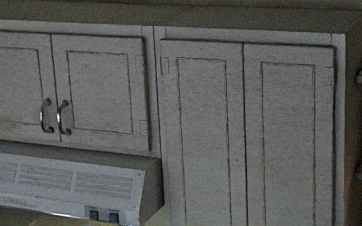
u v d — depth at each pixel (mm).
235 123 2065
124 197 2141
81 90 2229
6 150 2340
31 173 2265
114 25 2150
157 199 2222
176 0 2390
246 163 2095
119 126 2213
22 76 2298
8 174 2296
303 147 2008
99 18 2235
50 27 2235
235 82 2032
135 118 2184
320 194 2026
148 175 2158
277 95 1996
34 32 2248
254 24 2054
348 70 1958
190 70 2074
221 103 2065
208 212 2177
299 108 1982
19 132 2362
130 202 2136
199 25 2076
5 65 2311
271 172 2064
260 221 2119
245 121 2054
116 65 2160
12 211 2646
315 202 2038
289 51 1950
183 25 2086
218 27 2040
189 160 2153
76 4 2473
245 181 2103
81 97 2236
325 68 1924
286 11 2201
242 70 2016
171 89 2113
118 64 2157
